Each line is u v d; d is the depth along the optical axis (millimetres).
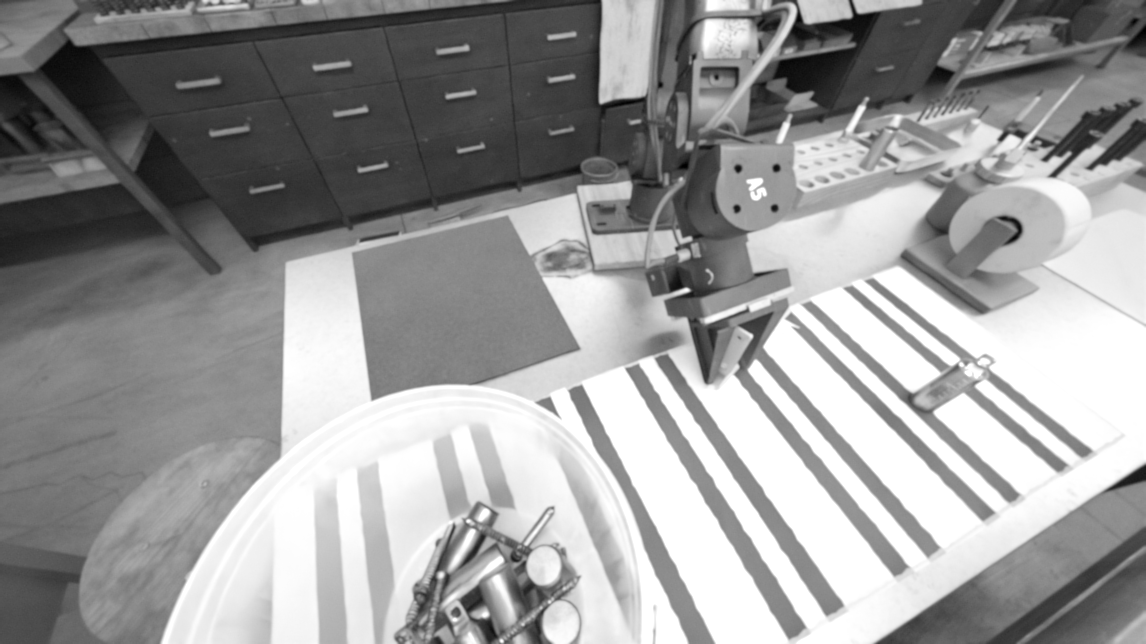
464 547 314
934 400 414
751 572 338
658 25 416
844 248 602
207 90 1389
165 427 1327
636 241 587
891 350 482
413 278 554
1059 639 283
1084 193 660
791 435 414
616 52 1792
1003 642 315
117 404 1380
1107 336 498
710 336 401
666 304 418
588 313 519
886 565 341
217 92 1402
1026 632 312
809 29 2476
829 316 515
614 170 2063
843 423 422
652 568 339
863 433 415
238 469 660
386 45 1489
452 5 1452
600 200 651
